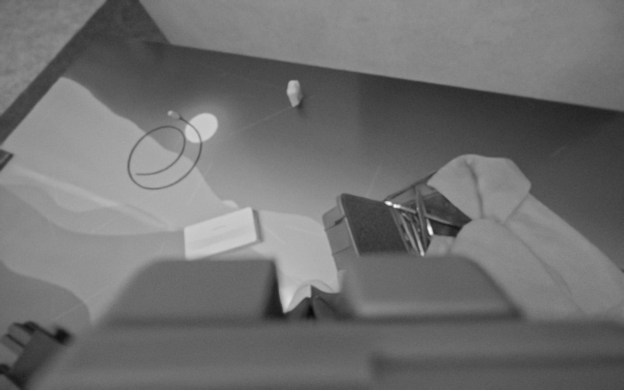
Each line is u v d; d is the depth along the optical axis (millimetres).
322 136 503
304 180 473
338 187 456
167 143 563
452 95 490
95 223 513
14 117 1923
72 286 468
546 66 724
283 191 471
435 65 845
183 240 467
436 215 388
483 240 314
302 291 150
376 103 512
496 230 316
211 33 1092
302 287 156
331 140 496
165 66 665
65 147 611
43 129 649
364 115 505
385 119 494
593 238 363
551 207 387
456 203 379
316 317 90
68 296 462
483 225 323
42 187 574
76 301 456
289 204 459
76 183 562
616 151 402
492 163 367
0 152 625
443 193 389
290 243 432
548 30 647
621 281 290
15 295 481
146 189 524
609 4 564
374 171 457
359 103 518
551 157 415
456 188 384
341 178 462
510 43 705
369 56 907
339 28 853
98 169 567
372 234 315
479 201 366
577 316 282
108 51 732
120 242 487
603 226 366
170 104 608
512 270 304
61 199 552
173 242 469
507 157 427
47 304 463
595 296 293
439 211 392
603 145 409
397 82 523
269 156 506
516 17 647
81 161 585
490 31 696
